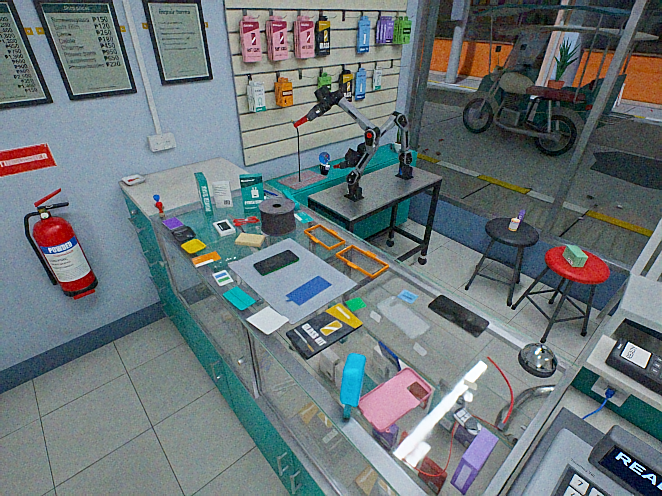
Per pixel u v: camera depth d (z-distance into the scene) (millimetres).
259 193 1445
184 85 1746
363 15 2248
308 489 1124
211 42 1742
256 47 1832
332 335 916
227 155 2067
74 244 1593
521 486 592
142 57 1566
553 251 2079
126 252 1918
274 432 1186
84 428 1661
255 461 1555
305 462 1061
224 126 1977
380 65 2533
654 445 753
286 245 1278
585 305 2416
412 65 2754
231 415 1728
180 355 2021
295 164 2436
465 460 585
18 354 1774
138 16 1504
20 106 1368
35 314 1747
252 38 1798
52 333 1842
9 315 1672
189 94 1780
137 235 1918
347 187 2196
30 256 1625
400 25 2396
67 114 1489
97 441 1612
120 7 1451
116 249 1875
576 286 2429
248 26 1759
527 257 2621
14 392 1808
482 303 2419
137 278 2027
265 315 990
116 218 1806
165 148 1783
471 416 742
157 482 1478
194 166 1902
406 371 842
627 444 535
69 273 1614
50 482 1468
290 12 1922
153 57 1607
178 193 1625
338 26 2161
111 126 1616
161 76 1646
